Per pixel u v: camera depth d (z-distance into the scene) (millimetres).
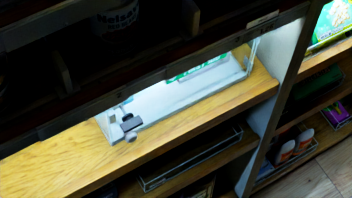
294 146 1814
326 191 1942
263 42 1162
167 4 895
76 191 979
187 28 857
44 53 804
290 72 1153
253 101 1167
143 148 1044
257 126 1384
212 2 916
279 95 1222
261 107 1314
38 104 755
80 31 835
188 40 858
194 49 852
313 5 968
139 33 847
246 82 1176
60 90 768
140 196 1270
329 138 1933
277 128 1420
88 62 814
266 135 1392
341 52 1258
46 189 975
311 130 1780
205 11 905
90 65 812
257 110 1341
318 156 1999
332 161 2002
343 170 1995
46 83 782
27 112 748
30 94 769
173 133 1072
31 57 796
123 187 1270
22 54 795
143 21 869
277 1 943
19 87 770
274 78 1182
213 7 912
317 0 962
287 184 1922
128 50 832
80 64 809
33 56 797
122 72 816
